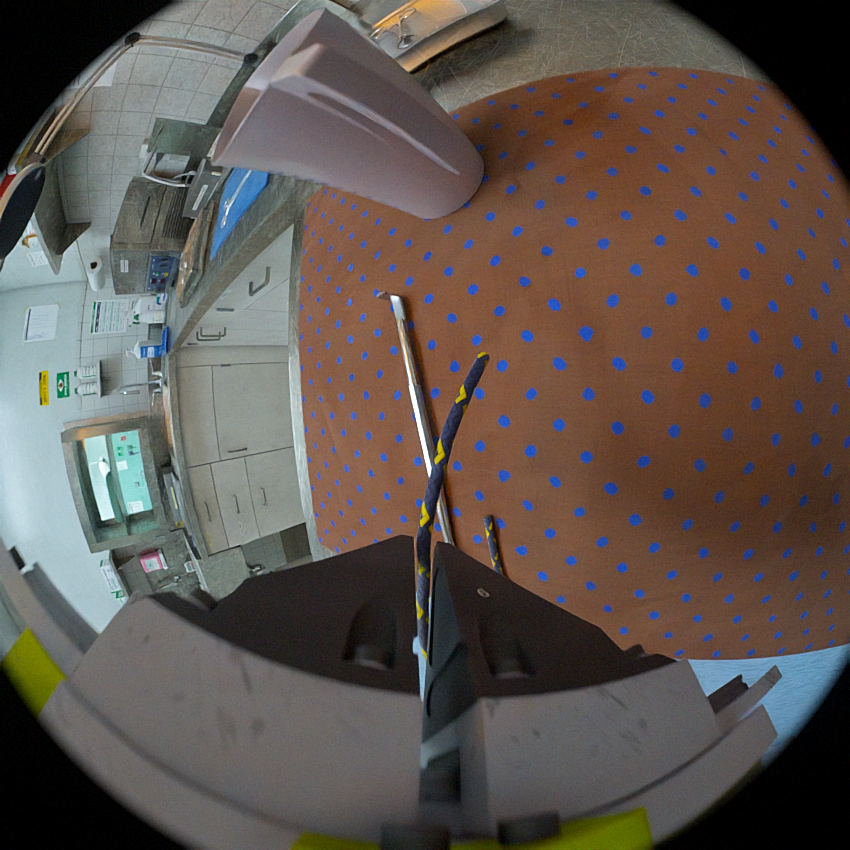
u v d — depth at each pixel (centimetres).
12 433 50.7
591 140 8.3
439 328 15.2
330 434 22.1
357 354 19.2
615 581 10.8
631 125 6.7
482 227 12.8
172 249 63.0
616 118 7.0
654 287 8.7
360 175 9.1
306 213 21.9
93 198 38.4
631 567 10.3
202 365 120.0
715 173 5.1
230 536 132.9
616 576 10.8
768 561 5.8
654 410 9.5
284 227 30.9
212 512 125.6
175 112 28.6
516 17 6.2
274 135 5.5
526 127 9.9
